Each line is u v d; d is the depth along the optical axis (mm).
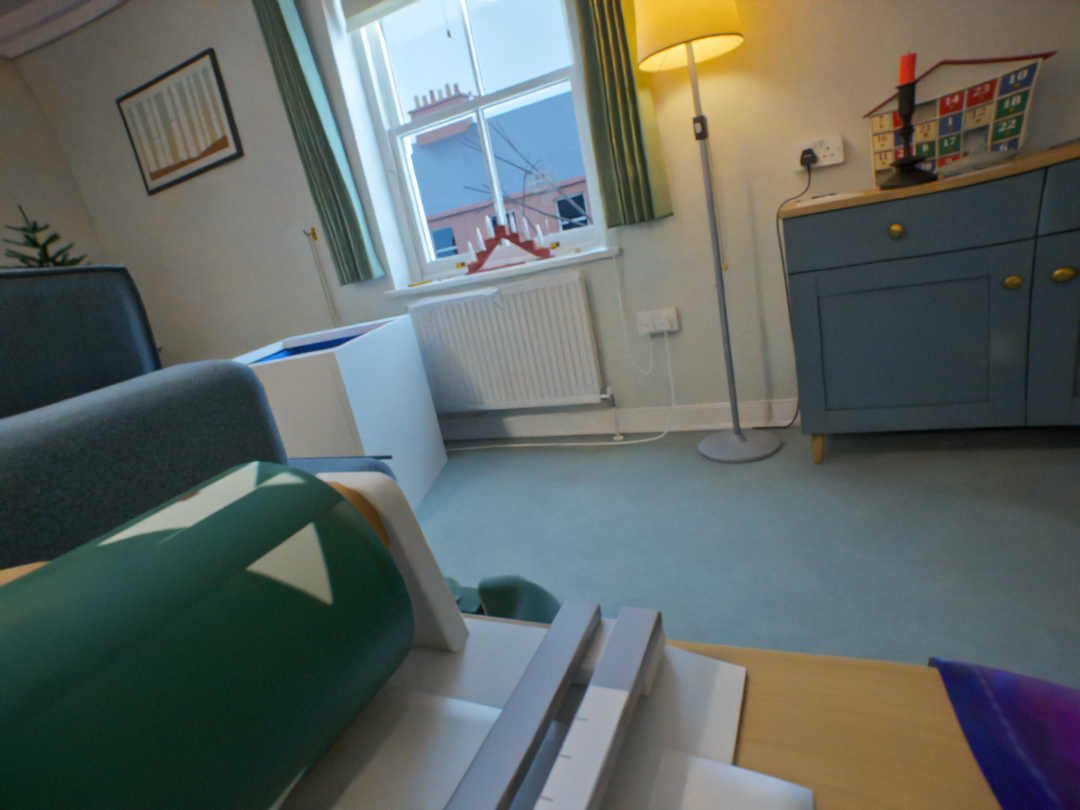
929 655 1024
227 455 619
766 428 2159
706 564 1439
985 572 1192
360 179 2594
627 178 2057
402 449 2088
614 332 2320
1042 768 115
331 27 2437
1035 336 1430
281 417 1803
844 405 1679
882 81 1706
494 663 165
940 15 1624
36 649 94
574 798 107
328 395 1759
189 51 2771
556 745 133
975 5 1601
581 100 2235
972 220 1405
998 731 119
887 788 114
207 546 121
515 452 2470
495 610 1402
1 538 442
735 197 1984
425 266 2797
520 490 2086
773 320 2059
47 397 628
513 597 1377
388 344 2122
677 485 1872
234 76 2705
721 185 1990
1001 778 113
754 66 1833
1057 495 1400
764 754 126
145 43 2871
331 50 2448
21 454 460
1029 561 1204
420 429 2296
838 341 1632
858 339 1608
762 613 1229
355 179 2606
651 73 1968
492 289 2344
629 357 2327
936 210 1429
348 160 2589
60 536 473
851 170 1813
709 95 1916
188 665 103
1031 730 119
